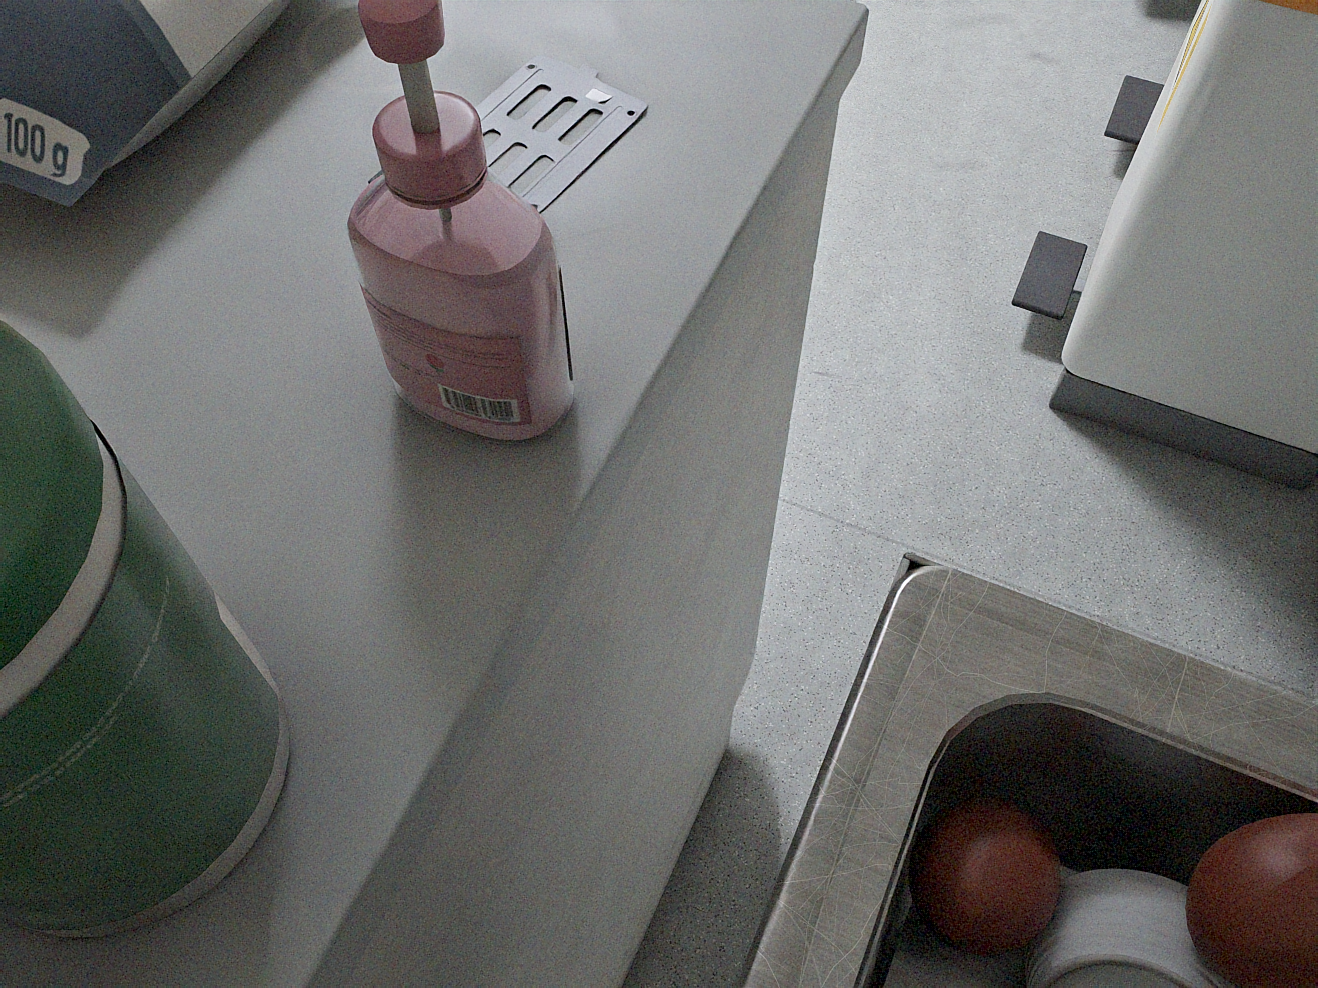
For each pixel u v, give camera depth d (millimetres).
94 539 254
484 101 565
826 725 1339
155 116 511
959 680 454
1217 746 439
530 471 450
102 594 259
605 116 558
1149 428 1534
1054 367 1622
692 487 630
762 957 397
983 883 442
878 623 469
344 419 464
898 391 1599
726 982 1190
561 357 436
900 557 1458
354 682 403
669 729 865
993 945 446
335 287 502
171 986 350
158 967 353
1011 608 469
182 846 330
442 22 327
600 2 609
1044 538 1473
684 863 1255
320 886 366
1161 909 446
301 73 579
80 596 251
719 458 672
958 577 477
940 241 1752
